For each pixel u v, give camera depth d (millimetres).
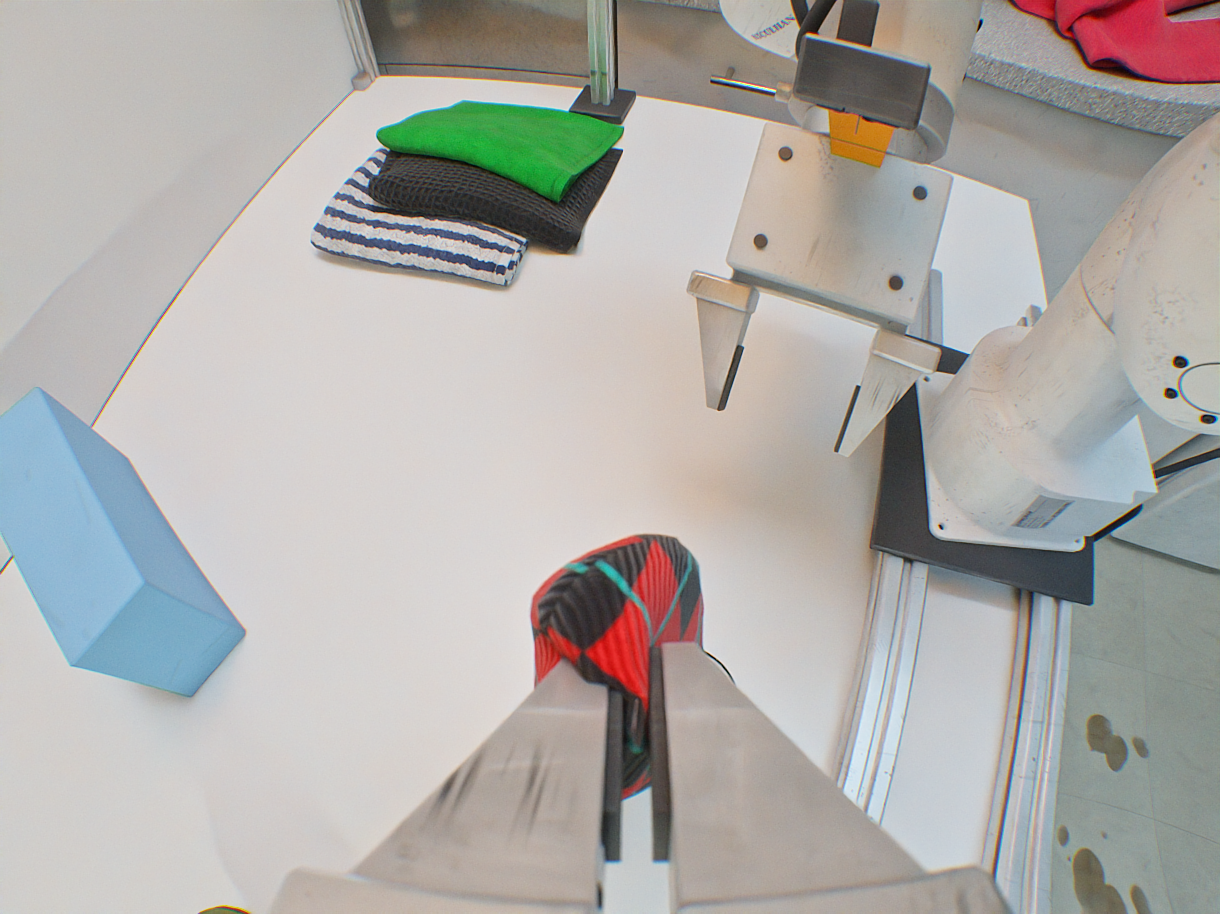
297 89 606
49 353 414
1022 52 569
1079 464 310
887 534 377
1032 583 356
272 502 438
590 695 81
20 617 392
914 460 400
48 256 392
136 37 403
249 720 363
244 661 382
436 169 522
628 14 708
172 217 505
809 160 247
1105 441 297
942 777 337
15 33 342
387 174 507
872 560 407
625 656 83
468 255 506
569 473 443
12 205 359
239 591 406
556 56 804
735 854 53
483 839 56
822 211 249
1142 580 1169
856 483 434
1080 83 545
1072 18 572
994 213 571
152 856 317
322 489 442
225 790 340
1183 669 1069
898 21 211
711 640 388
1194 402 147
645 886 318
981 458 335
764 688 372
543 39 782
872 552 410
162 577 316
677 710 77
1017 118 630
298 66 591
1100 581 1177
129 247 466
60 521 301
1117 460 313
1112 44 542
